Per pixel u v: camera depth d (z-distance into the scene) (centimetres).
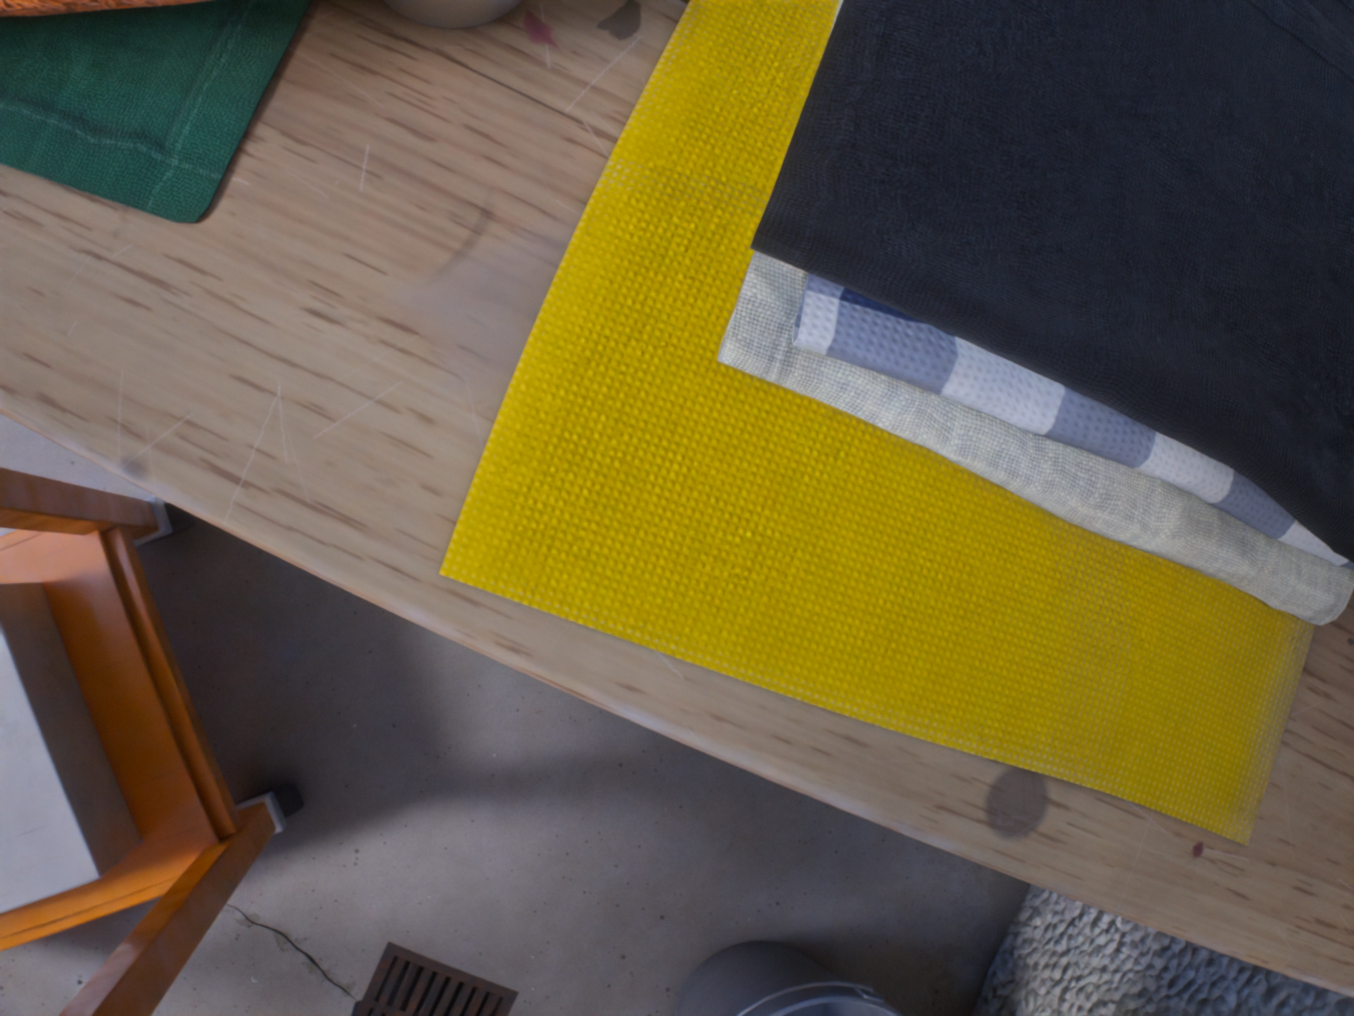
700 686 15.5
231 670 92.9
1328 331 17.3
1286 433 15.7
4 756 59.3
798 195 15.1
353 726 95.2
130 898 70.9
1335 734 18.5
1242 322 16.8
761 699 15.7
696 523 15.6
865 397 15.6
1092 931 96.9
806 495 16.0
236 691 92.8
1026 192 15.9
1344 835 18.5
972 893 109.0
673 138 15.9
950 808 16.3
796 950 102.9
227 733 92.3
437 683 97.4
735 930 102.6
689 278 15.8
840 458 16.2
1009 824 16.6
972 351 15.3
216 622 92.8
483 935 96.6
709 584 15.5
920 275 14.7
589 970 98.8
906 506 16.4
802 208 15.0
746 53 16.3
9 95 13.4
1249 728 17.8
